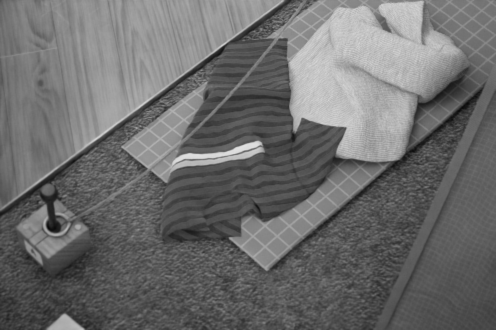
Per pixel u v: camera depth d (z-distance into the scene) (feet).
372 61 5.602
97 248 5.236
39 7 8.078
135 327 5.009
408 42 5.632
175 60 7.795
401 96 5.605
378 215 5.323
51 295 5.104
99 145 5.572
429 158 5.499
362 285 5.116
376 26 5.854
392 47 5.623
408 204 5.355
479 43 5.868
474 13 5.984
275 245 5.212
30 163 7.329
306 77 5.740
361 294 5.086
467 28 5.927
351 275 5.146
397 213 5.328
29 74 7.740
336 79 5.635
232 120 5.550
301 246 5.235
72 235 5.097
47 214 5.160
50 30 7.957
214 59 5.865
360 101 5.507
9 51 7.855
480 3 6.022
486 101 4.271
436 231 4.520
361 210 5.341
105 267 5.181
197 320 5.018
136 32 7.938
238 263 5.188
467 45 5.862
